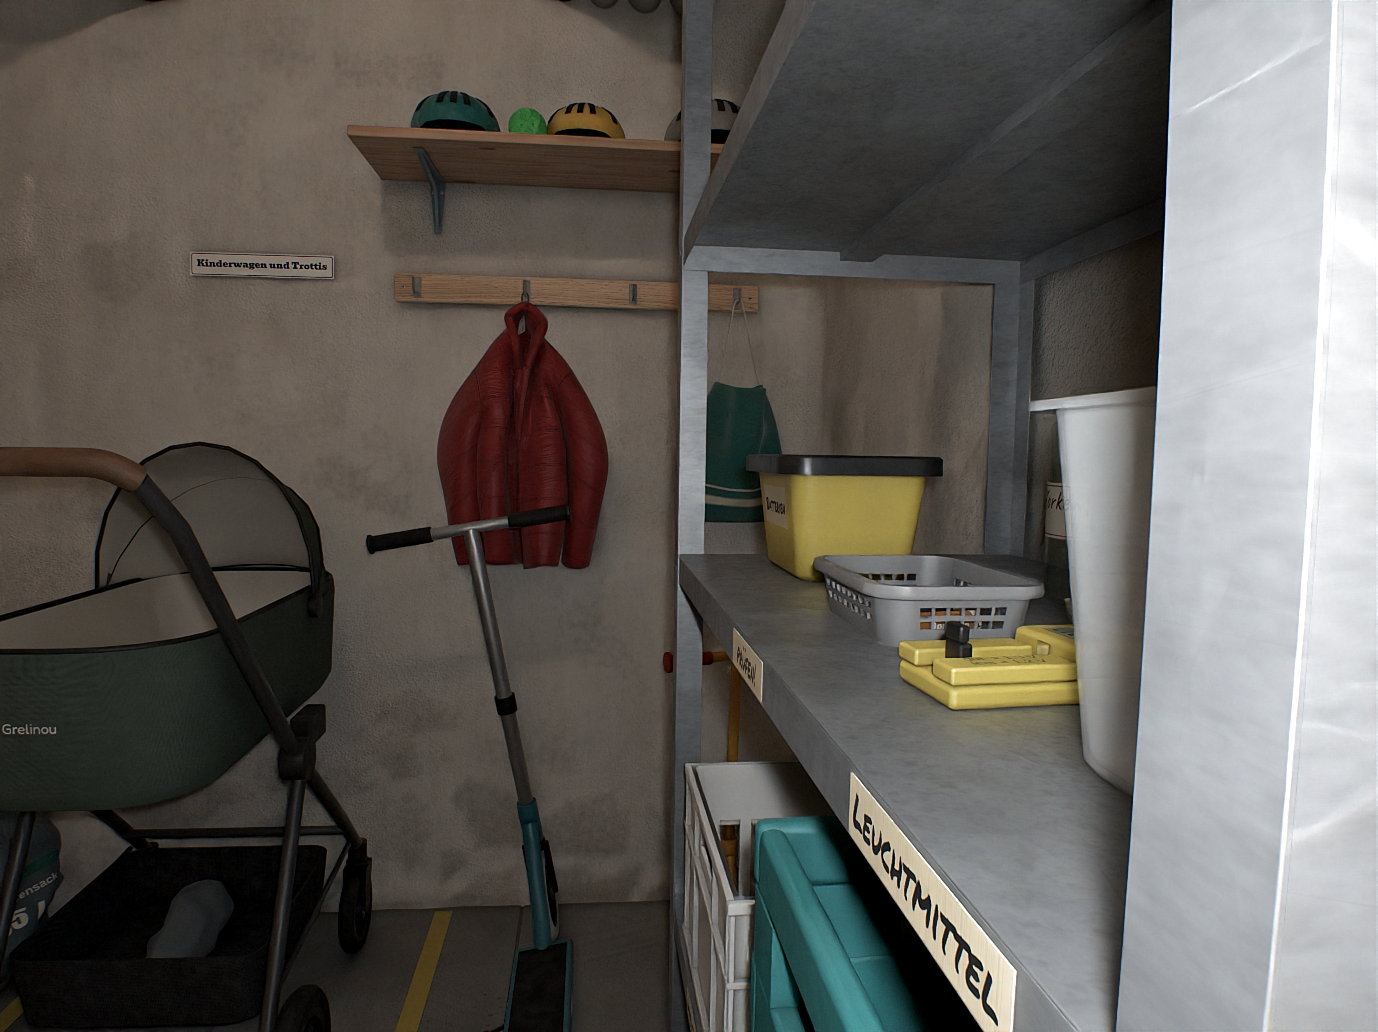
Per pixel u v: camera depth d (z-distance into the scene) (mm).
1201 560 139
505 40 1852
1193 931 139
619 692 1992
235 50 1790
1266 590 125
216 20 1781
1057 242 942
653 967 1759
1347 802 122
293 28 1799
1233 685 132
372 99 1834
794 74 538
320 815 1941
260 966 1337
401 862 1967
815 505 789
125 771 1105
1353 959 124
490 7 1848
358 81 1822
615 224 1915
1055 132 595
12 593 1820
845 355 1794
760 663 505
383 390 1884
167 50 1780
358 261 1857
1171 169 146
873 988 521
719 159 691
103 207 1783
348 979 1693
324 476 1876
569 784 2000
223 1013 1320
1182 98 143
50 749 1074
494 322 1895
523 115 1657
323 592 1660
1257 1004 125
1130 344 840
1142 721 154
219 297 1825
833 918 514
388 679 1934
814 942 385
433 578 1926
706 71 977
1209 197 137
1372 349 117
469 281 1862
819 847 509
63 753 1077
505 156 1685
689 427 1006
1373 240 116
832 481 786
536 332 1799
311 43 1808
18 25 1739
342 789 1937
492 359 1777
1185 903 141
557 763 1990
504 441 1760
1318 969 124
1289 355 121
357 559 1898
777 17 1913
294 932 1494
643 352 1939
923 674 427
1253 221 128
